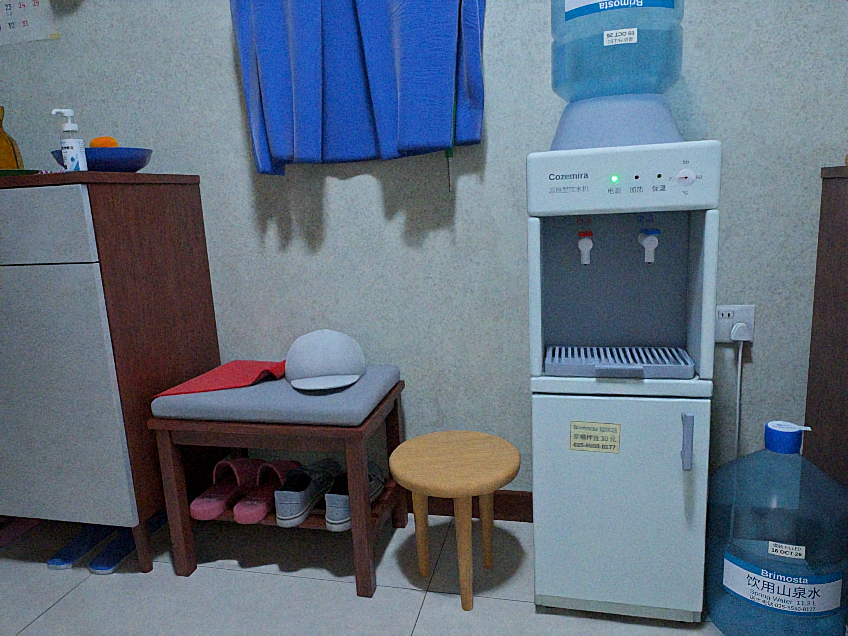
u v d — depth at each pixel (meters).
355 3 1.376
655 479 1.086
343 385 1.302
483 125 1.391
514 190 1.403
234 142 1.544
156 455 1.400
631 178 0.996
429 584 1.325
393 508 1.544
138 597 1.333
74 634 1.227
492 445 1.302
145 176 1.363
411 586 1.320
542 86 1.344
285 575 1.385
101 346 1.255
